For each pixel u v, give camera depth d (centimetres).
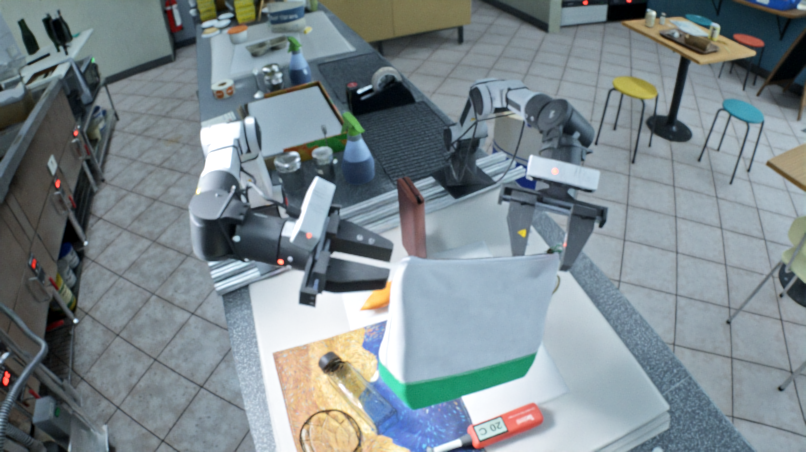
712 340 178.8
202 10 281.2
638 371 81.6
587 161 286.3
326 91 183.5
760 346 171.3
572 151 63.2
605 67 395.7
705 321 187.1
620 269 217.6
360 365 89.2
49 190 211.3
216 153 67.1
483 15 515.5
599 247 230.0
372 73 189.4
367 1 381.3
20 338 145.8
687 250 221.8
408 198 96.5
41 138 211.7
